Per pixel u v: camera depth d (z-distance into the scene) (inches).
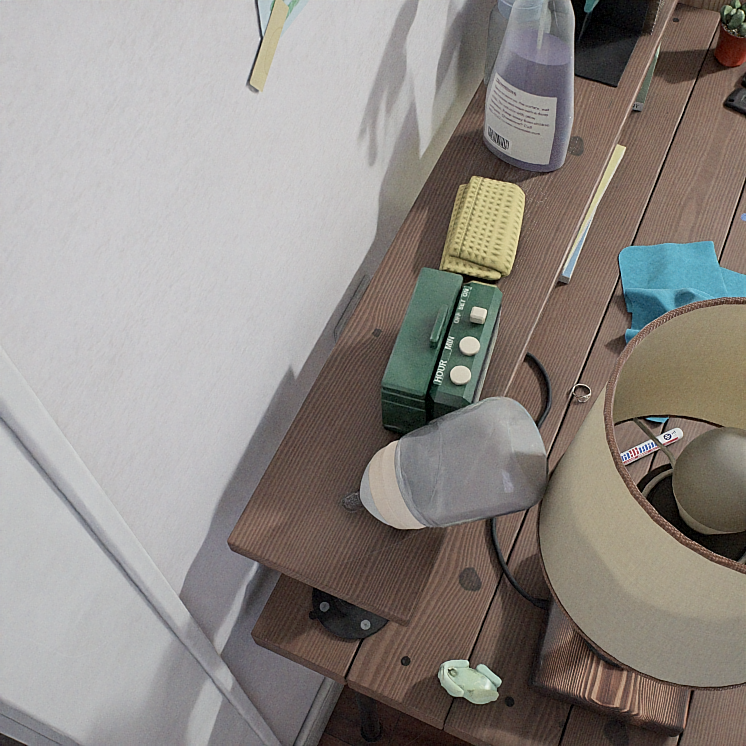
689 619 20.06
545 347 39.08
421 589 26.37
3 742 59.45
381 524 27.34
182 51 17.61
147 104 17.14
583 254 41.50
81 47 14.84
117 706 24.56
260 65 20.59
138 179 17.74
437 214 33.25
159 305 20.27
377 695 32.55
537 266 31.94
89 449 19.60
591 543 21.21
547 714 31.64
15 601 17.77
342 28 24.31
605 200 43.05
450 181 34.02
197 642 28.31
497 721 31.58
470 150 34.77
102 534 19.90
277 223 24.80
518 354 30.17
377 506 25.71
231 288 23.50
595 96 36.00
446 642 32.97
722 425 26.53
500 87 31.97
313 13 22.37
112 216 17.35
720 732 31.16
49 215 15.58
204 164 19.94
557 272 31.80
